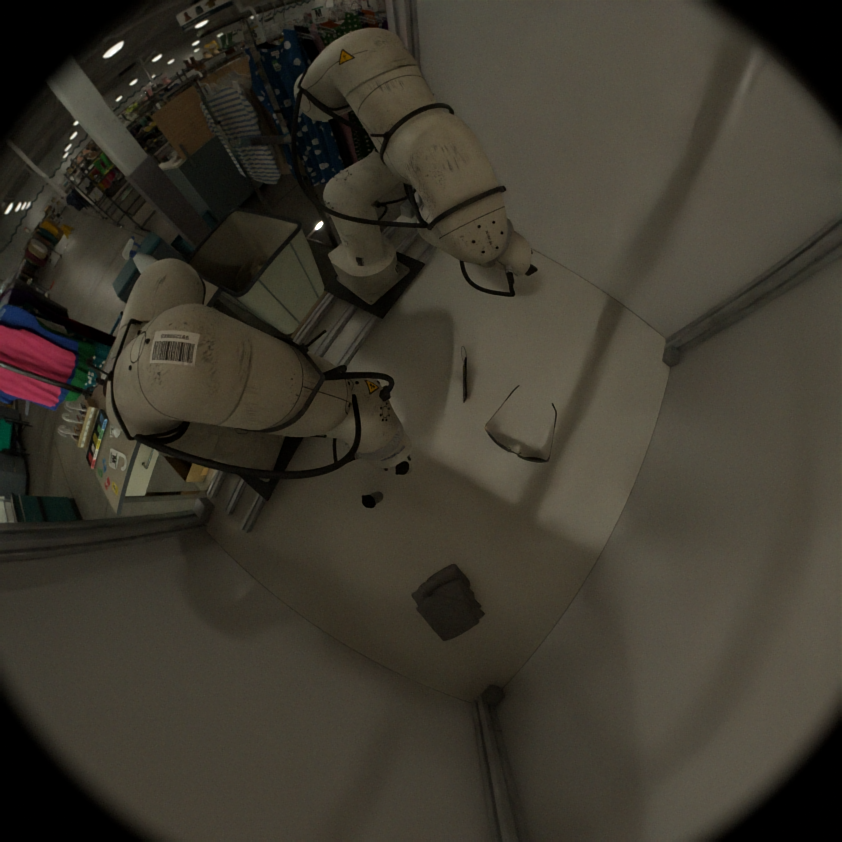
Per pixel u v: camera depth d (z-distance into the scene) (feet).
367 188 1.167
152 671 0.510
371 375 0.798
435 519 1.784
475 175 0.630
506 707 1.313
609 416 1.867
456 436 1.872
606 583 1.444
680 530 1.107
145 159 1.586
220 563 1.588
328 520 1.795
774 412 0.722
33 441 5.205
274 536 1.778
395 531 1.776
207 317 0.430
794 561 0.357
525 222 1.896
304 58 1.129
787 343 0.675
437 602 1.600
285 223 3.371
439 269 2.097
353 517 1.797
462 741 1.060
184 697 0.521
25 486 4.466
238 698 0.722
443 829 0.350
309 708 0.916
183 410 0.429
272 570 1.733
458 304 2.037
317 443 1.886
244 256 4.314
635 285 1.756
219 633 1.032
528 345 1.970
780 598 0.341
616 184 1.142
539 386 1.916
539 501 1.784
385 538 1.769
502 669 1.564
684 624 0.724
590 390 1.903
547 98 0.844
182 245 5.179
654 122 0.618
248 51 0.872
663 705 0.501
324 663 1.332
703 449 1.207
